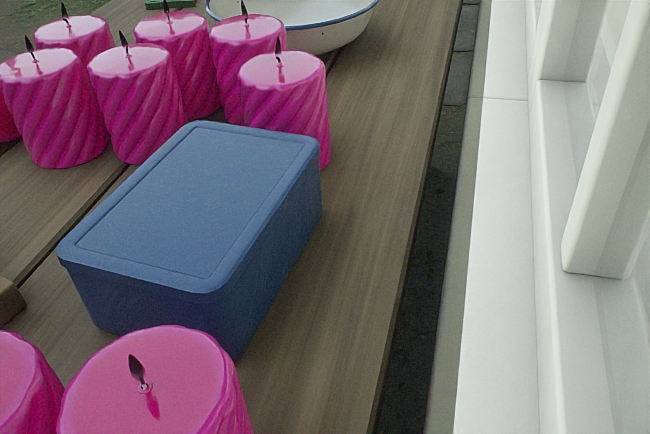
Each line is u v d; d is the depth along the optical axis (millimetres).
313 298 379
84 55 542
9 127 550
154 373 232
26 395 229
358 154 511
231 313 315
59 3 3441
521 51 588
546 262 301
